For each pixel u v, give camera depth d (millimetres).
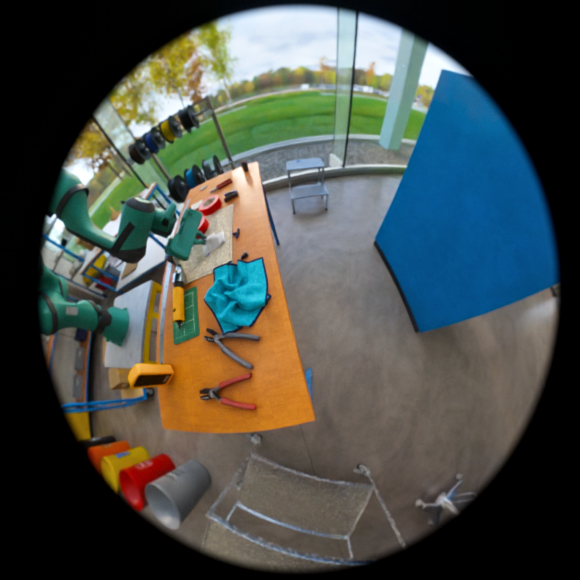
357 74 42535
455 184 443
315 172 1933
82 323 217
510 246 264
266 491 554
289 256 1504
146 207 251
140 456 634
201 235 475
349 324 1197
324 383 1041
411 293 1064
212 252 508
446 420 735
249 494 539
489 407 629
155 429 872
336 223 1631
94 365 1138
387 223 1140
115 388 735
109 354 370
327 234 1575
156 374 280
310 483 573
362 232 1554
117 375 751
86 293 1313
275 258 471
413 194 752
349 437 849
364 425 873
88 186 28703
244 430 288
